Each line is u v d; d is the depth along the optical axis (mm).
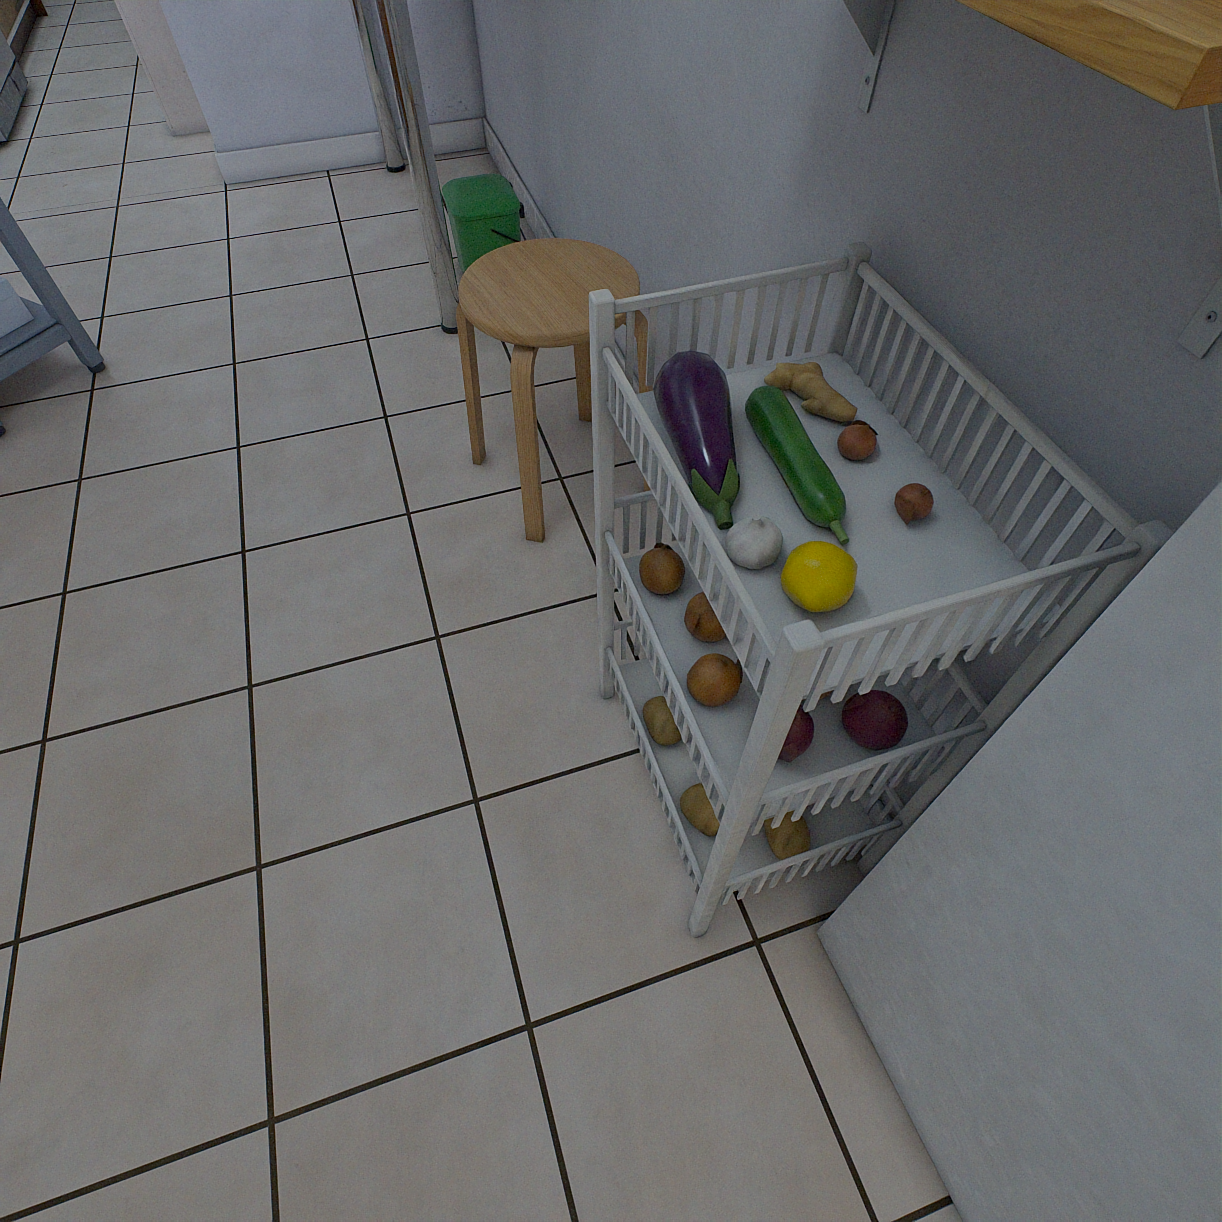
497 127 2466
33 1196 899
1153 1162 537
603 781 1216
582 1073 972
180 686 1328
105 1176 910
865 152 765
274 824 1175
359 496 1614
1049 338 610
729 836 733
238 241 2279
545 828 1169
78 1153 924
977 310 676
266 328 1998
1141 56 251
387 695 1315
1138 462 562
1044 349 617
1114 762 466
